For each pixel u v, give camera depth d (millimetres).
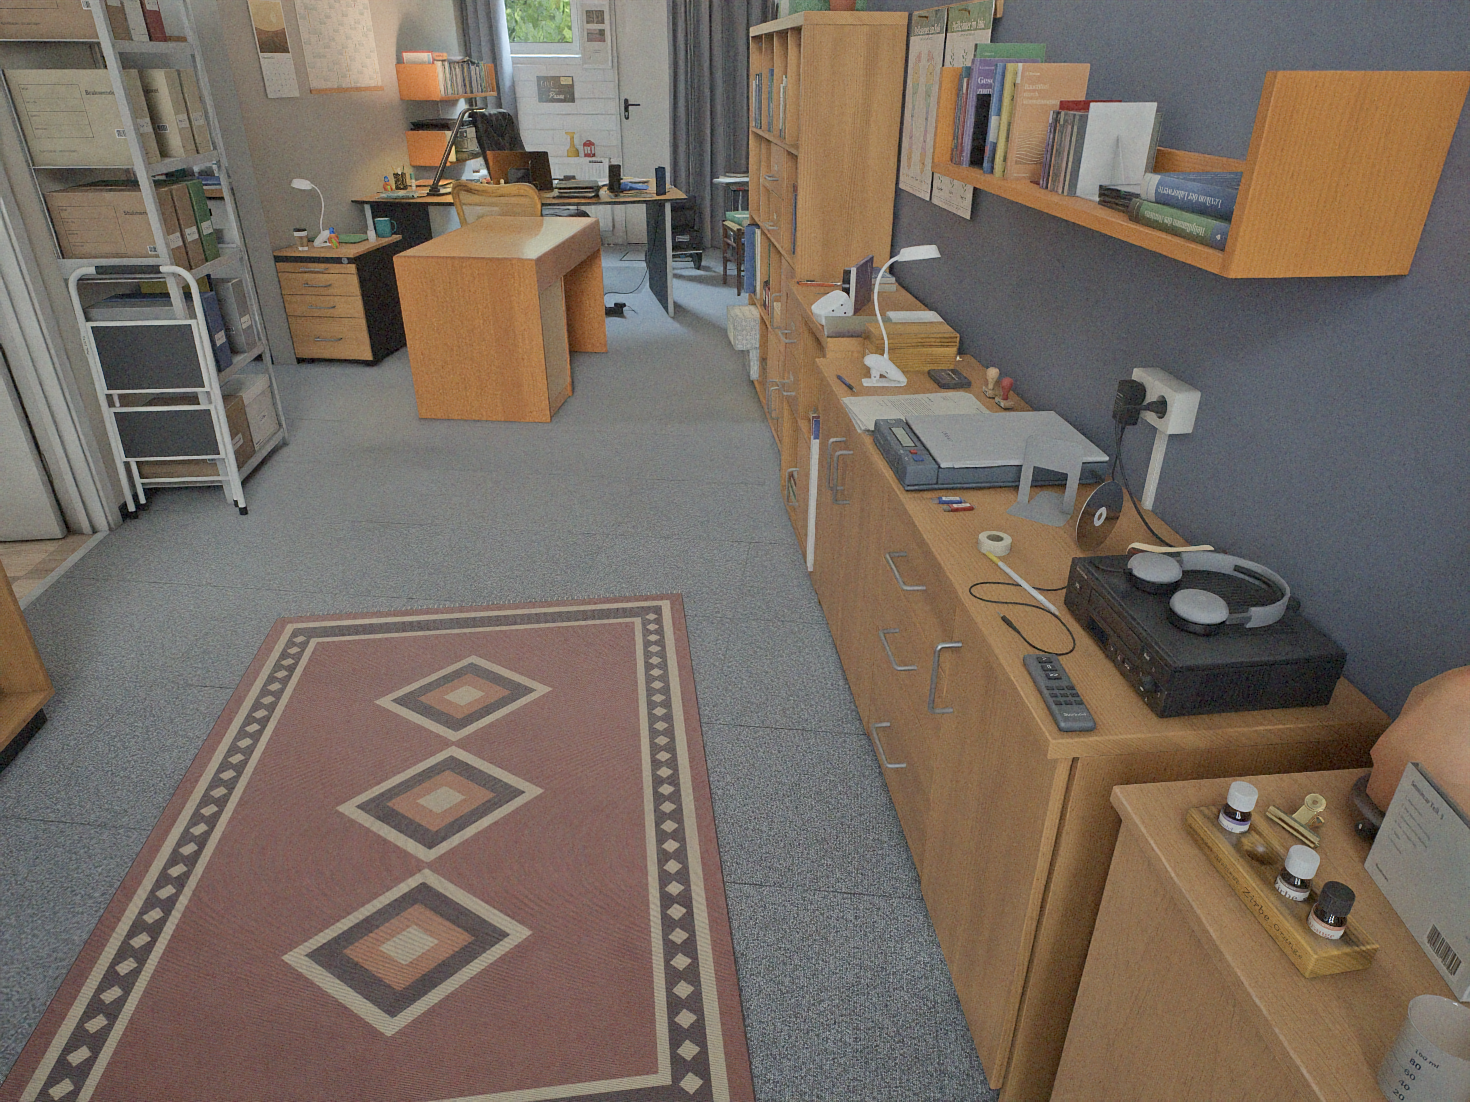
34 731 2276
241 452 3580
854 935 1760
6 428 3016
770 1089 1495
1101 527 1503
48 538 3201
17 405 3011
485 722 2316
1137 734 1098
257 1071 1514
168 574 2995
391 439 4073
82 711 2362
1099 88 1774
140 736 2275
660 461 3855
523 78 7930
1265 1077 753
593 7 7612
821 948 1734
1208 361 1468
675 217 7173
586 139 8098
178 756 2209
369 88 5674
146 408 3211
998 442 1784
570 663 2545
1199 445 1502
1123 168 1522
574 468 3786
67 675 2500
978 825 1413
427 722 2316
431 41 6488
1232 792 858
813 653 2602
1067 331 1953
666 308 6107
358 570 3021
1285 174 1010
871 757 2212
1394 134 1002
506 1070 1516
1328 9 1183
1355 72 968
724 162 7870
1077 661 1232
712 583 2951
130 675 2501
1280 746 1127
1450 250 1021
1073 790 1127
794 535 3252
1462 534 1021
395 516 3381
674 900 1825
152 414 3219
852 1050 1555
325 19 5180
